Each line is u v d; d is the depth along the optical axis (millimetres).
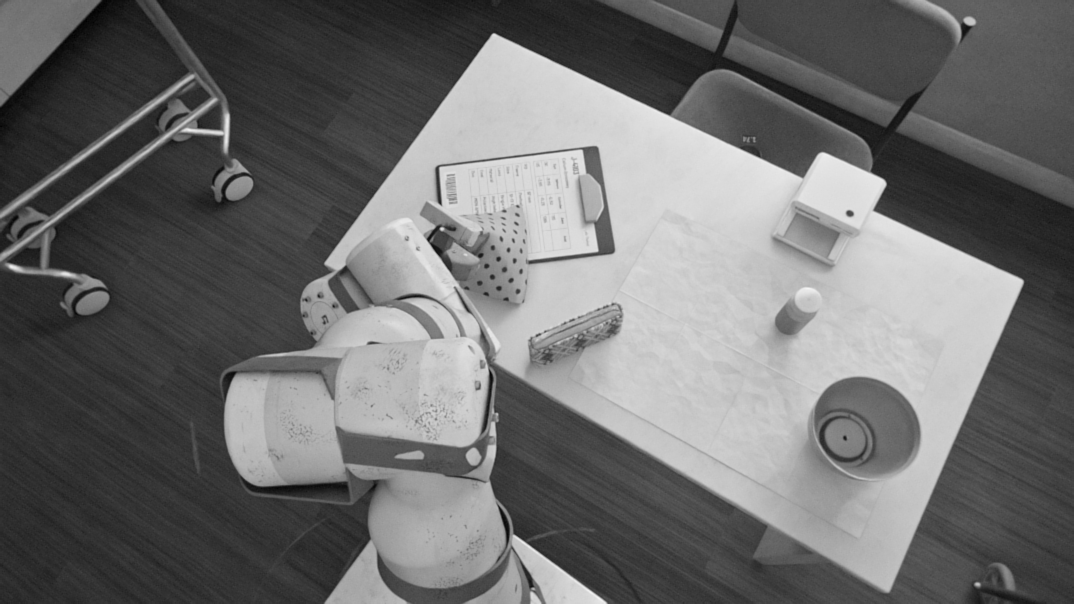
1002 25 1817
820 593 1858
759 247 1367
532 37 2461
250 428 522
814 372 1284
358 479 537
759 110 1800
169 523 1997
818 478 1225
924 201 2193
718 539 1911
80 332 2193
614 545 1919
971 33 1878
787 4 1589
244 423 523
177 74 2483
